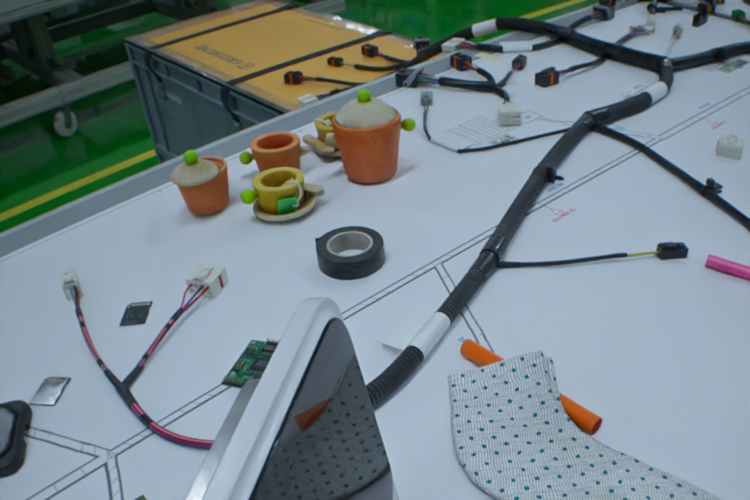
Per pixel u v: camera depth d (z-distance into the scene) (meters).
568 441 0.489
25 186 2.851
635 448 0.490
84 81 3.106
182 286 0.652
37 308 0.641
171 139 1.650
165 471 0.493
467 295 0.601
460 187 0.760
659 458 0.483
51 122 3.341
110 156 3.000
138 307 0.629
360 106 0.723
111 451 0.508
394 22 4.151
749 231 0.682
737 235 0.677
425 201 0.741
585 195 0.739
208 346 0.588
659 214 0.708
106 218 0.753
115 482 0.487
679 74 0.986
